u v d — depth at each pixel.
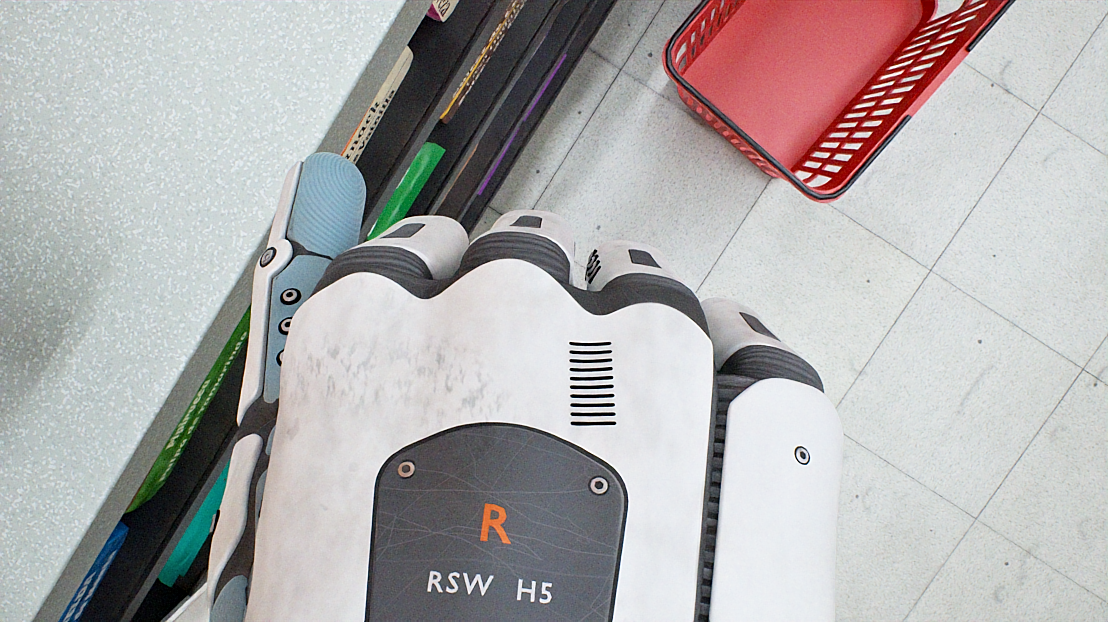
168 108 0.372
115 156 0.375
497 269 0.110
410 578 0.087
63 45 0.371
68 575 0.405
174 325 0.381
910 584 1.361
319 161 0.157
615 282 0.115
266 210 0.375
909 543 1.355
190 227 0.377
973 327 1.322
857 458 1.346
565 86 1.308
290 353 0.108
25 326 0.383
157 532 0.608
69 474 0.388
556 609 0.086
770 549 0.092
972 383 1.330
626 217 1.323
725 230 1.320
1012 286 1.315
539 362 0.103
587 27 1.231
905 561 1.358
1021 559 1.352
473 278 0.110
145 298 0.380
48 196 0.377
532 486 0.093
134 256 0.378
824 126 1.298
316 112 0.371
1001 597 1.359
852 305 1.325
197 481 0.604
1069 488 1.340
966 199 1.306
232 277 0.378
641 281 0.114
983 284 1.316
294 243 0.148
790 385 0.105
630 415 0.100
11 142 0.376
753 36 1.290
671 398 0.101
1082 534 1.346
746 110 1.299
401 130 0.578
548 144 1.316
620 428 0.099
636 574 0.088
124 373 0.383
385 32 0.367
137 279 0.379
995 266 1.313
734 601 0.088
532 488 0.093
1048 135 1.294
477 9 0.570
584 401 0.101
